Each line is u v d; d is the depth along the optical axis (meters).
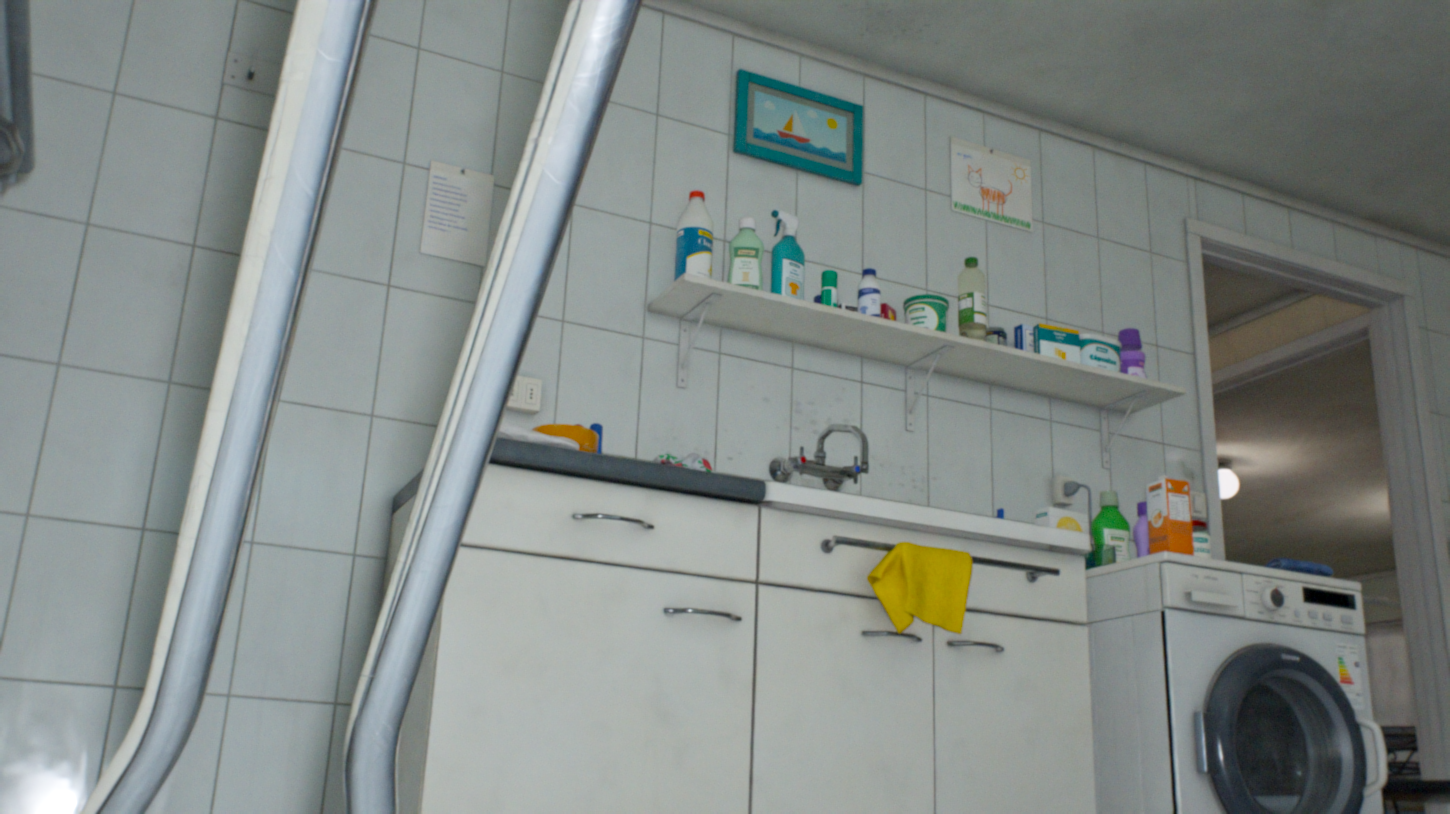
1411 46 3.548
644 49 3.407
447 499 0.458
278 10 2.997
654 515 2.476
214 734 2.548
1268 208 4.320
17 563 2.479
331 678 2.668
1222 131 3.998
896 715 2.589
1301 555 9.445
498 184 3.123
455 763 2.199
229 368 0.413
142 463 2.619
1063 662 2.800
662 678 2.398
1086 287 3.869
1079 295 3.849
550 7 3.316
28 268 2.622
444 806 2.173
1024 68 3.718
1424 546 4.257
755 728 2.452
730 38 3.538
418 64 3.114
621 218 3.245
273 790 2.567
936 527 2.767
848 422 3.379
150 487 2.615
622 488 2.462
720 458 3.189
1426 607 4.214
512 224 0.415
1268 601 2.955
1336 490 7.774
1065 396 3.683
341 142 0.390
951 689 2.660
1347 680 3.027
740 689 2.459
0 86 1.228
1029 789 2.679
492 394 0.441
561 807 2.257
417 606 0.478
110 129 2.763
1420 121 3.903
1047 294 3.795
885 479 3.382
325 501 2.755
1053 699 2.763
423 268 2.985
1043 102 3.882
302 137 0.380
